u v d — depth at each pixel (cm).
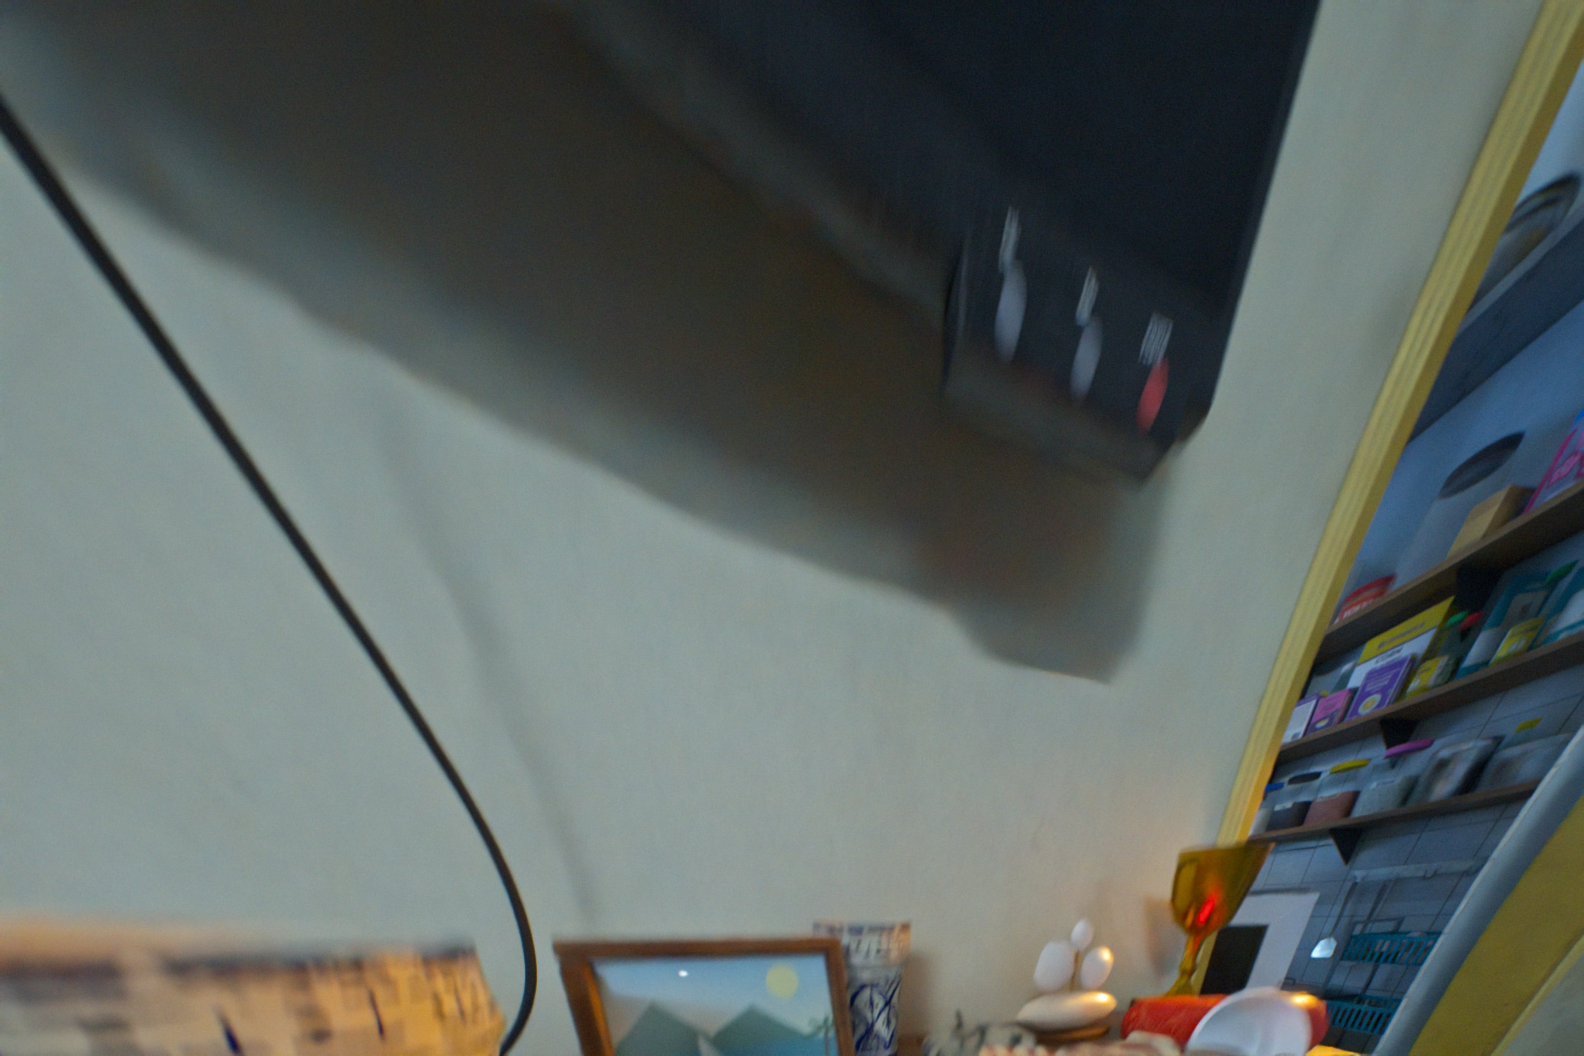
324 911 27.8
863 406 28.8
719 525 27.8
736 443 27.3
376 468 24.2
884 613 31.8
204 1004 9.8
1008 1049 27.0
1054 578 35.3
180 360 19.8
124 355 22.5
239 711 25.0
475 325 24.1
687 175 25.1
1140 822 46.1
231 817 25.9
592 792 29.4
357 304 23.3
